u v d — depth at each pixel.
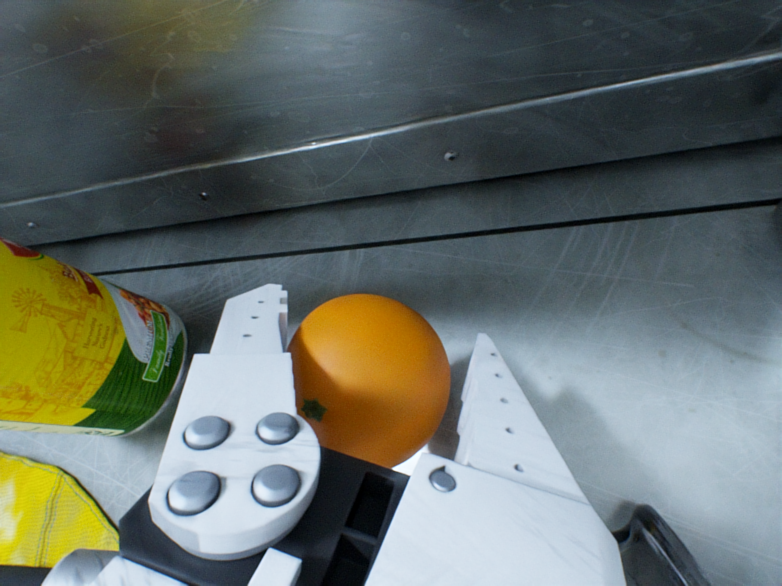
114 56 0.150
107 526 0.201
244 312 0.113
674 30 0.131
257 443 0.061
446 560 0.053
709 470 0.140
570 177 0.193
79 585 0.056
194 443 0.058
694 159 0.179
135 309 0.205
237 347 0.096
